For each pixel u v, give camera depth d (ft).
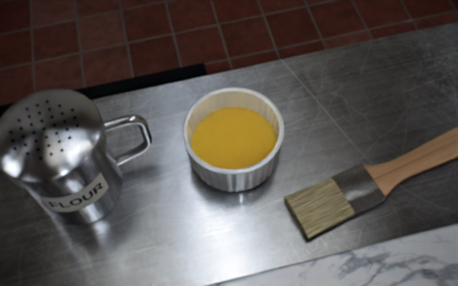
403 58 1.558
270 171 1.339
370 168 1.343
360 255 1.169
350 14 5.652
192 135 1.374
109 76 5.367
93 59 5.496
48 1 5.982
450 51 1.563
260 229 1.301
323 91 1.510
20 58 5.554
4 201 1.376
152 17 5.771
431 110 1.458
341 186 1.316
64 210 1.235
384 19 5.589
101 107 1.519
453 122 1.435
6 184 1.402
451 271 1.141
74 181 1.117
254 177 1.285
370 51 1.578
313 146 1.417
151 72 5.366
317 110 1.477
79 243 1.305
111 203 1.325
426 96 1.484
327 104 1.486
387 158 1.387
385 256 1.165
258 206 1.333
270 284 1.145
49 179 1.077
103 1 5.942
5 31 5.769
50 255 1.292
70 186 1.148
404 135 1.421
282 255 1.264
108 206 1.319
